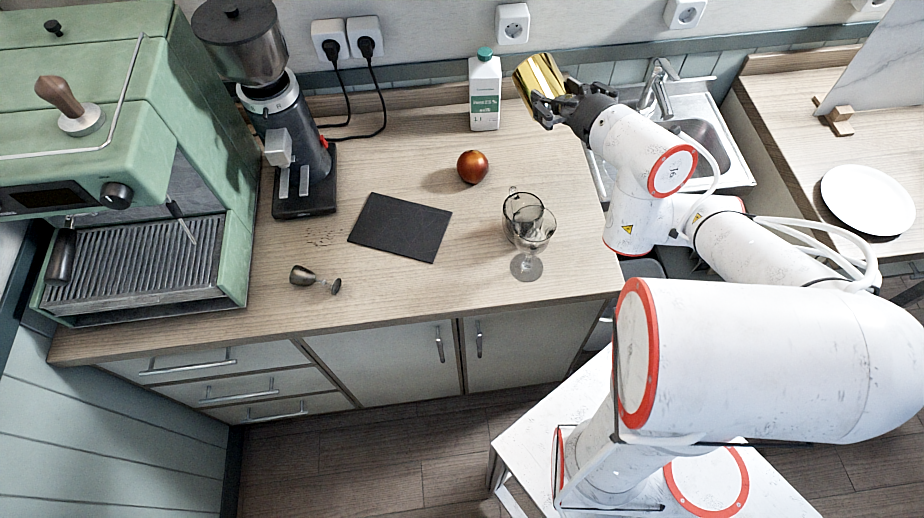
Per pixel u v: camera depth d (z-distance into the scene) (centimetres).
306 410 160.5
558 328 125.3
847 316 33.6
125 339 96.6
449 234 108.4
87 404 103.8
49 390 95.1
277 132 95.6
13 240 91.1
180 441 135.7
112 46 78.3
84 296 89.0
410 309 99.7
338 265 104.6
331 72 115.7
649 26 117.5
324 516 161.7
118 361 105.8
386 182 115.4
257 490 165.4
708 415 33.3
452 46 114.9
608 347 98.5
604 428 51.4
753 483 86.4
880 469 168.6
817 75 133.2
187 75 85.8
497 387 168.2
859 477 167.4
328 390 144.5
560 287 102.1
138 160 68.6
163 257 92.9
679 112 133.0
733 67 131.9
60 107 66.2
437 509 162.7
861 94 120.0
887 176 113.9
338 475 167.7
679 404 32.9
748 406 32.7
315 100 120.6
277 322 98.3
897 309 36.1
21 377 88.9
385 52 113.9
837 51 129.8
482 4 106.8
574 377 95.6
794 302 34.5
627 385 38.2
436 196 113.5
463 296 101.1
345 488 165.7
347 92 121.6
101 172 66.5
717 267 60.2
